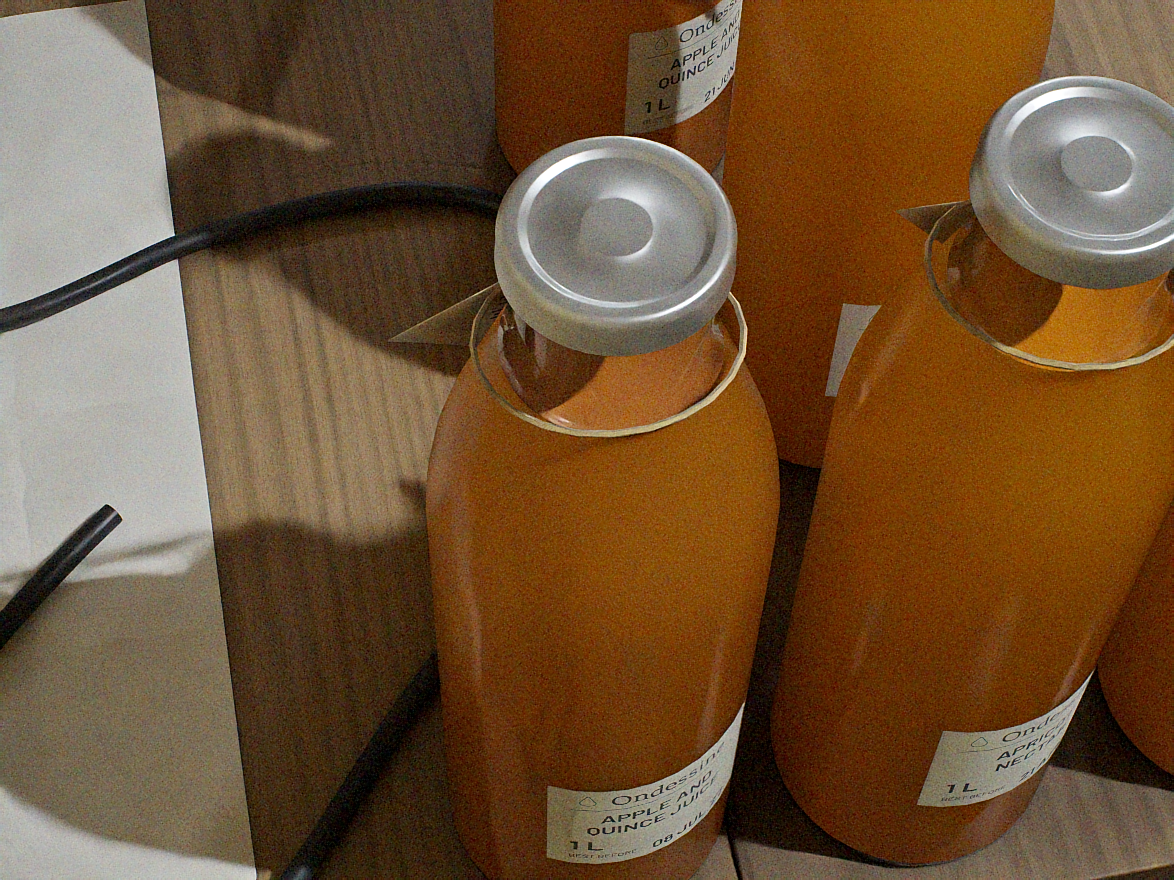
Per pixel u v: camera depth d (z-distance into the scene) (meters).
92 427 0.763
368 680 0.719
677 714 0.566
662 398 0.488
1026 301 0.503
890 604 0.565
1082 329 0.499
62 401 0.768
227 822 0.693
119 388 0.771
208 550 0.741
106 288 0.787
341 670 0.721
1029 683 0.585
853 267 0.661
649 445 0.484
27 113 0.831
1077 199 0.466
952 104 0.602
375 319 0.790
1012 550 0.526
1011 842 0.696
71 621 0.726
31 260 0.798
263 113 0.836
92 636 0.723
